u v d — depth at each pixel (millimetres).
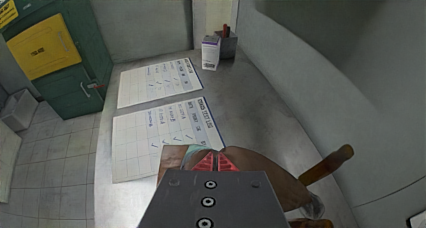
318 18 290
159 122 437
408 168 138
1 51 873
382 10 145
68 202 905
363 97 234
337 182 318
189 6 1498
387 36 154
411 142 137
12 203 708
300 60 390
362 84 231
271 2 427
